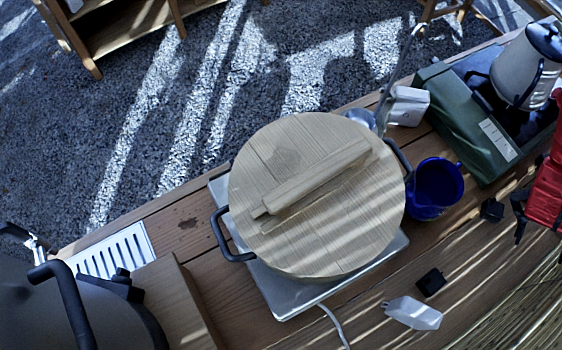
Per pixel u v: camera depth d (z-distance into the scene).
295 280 0.528
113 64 1.861
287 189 0.414
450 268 0.620
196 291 0.604
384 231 0.436
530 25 0.549
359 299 0.606
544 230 0.638
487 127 0.639
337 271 0.417
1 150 1.656
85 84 1.814
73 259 0.647
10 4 2.369
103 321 0.323
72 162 1.596
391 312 0.548
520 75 0.593
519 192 0.494
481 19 1.782
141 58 1.866
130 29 1.761
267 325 0.593
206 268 0.639
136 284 0.525
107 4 1.859
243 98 1.710
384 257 0.579
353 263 0.421
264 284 0.566
